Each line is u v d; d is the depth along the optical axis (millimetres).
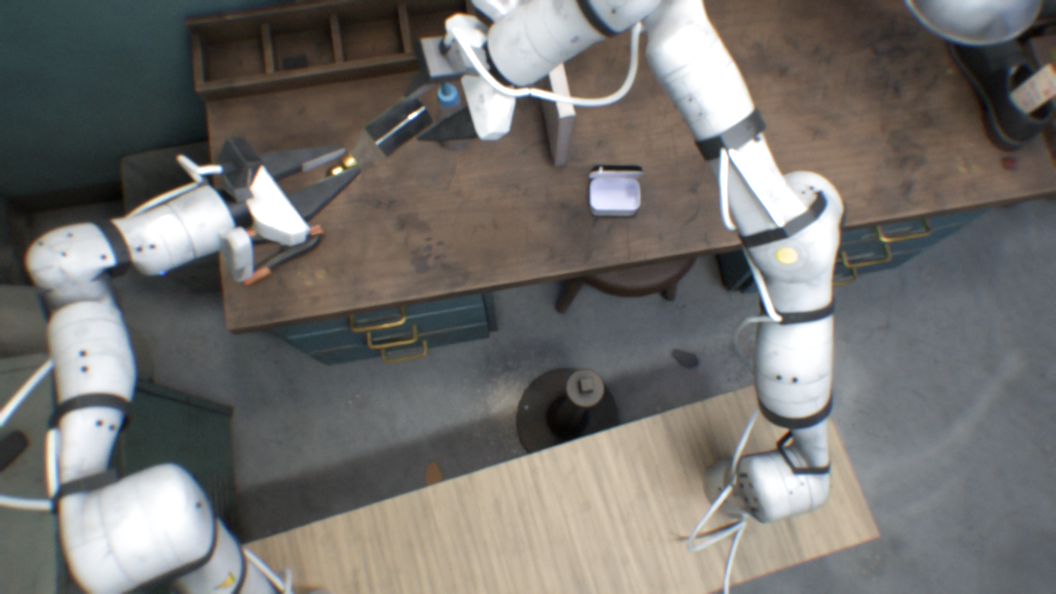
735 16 1502
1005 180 1424
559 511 1361
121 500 675
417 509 1359
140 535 665
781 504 1054
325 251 1376
